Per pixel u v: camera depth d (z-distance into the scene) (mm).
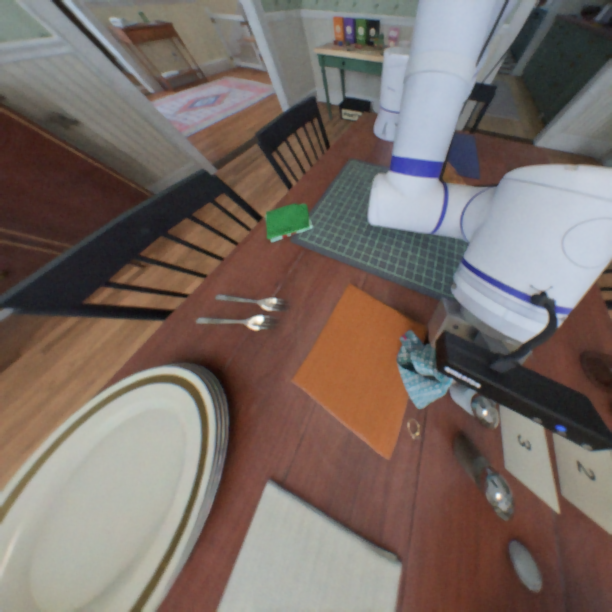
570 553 209
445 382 222
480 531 216
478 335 180
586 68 1973
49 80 862
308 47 2247
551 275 131
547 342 334
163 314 418
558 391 131
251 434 259
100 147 1062
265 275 398
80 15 2120
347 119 2400
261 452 249
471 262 180
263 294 374
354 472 240
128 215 331
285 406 276
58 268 275
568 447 247
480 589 195
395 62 544
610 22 1962
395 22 1757
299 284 388
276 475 238
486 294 159
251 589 191
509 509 178
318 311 357
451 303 218
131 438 235
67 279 286
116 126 1091
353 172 618
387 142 746
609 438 112
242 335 330
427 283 393
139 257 364
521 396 123
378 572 196
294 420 268
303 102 658
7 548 183
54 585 178
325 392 284
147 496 209
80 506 204
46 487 206
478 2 149
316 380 292
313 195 551
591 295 387
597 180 114
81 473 218
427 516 222
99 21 2209
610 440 111
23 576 179
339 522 218
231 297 365
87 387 801
